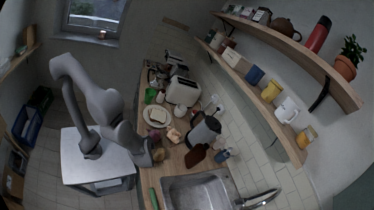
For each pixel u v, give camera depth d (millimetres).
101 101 199
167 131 765
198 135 693
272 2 572
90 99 190
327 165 250
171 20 1087
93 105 189
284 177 422
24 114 460
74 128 453
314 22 335
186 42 1326
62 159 307
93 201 664
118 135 238
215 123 679
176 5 993
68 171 295
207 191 715
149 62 1239
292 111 361
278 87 447
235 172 702
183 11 1059
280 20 391
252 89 520
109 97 219
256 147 622
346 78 168
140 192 706
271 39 475
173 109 947
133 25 1013
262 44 678
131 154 370
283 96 537
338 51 242
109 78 1336
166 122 796
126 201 872
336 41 240
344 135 210
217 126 680
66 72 179
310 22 358
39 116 667
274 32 392
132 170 502
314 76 359
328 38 281
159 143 671
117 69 1297
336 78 180
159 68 1270
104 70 1236
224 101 927
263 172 537
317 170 288
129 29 1028
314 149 336
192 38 1307
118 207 775
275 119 390
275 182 454
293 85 489
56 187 464
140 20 1001
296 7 415
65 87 230
